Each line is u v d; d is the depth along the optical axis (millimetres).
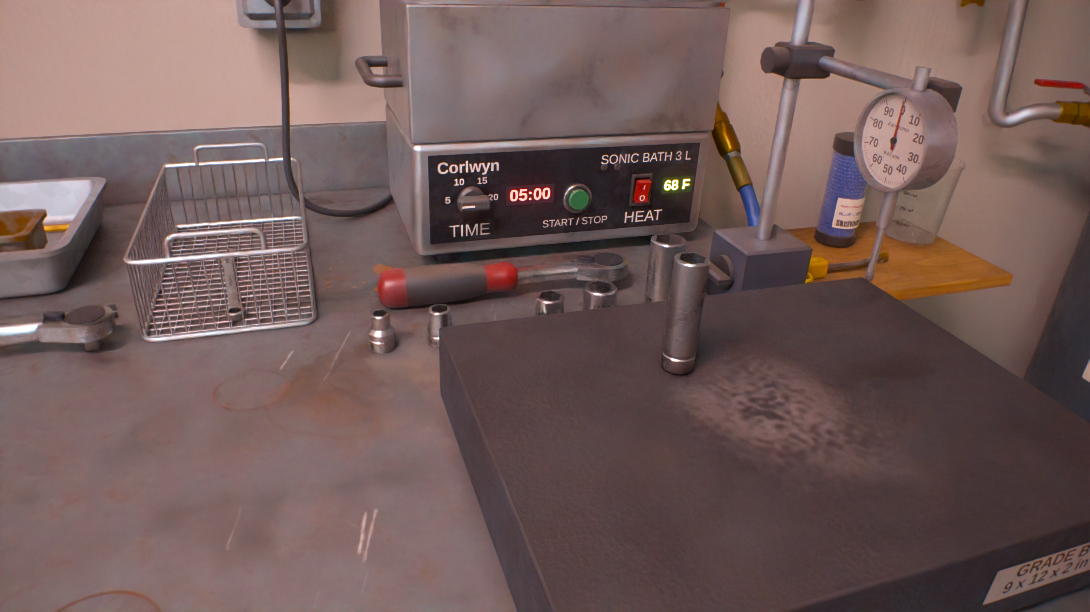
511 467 320
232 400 448
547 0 551
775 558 279
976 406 376
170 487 378
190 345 501
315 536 353
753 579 270
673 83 614
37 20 647
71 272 573
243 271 602
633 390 377
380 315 503
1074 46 1042
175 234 475
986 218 1143
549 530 288
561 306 528
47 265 541
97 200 635
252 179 760
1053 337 1135
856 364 409
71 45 665
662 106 620
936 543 289
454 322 546
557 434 342
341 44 739
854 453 338
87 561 332
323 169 778
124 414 430
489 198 591
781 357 412
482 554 348
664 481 316
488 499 340
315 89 750
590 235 655
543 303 523
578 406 362
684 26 594
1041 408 377
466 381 378
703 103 631
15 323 468
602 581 266
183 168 734
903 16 929
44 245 598
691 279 364
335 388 464
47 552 335
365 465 401
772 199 553
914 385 392
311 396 455
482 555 348
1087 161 1159
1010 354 1322
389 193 761
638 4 574
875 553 283
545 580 266
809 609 262
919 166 399
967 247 1159
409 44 534
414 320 546
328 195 776
